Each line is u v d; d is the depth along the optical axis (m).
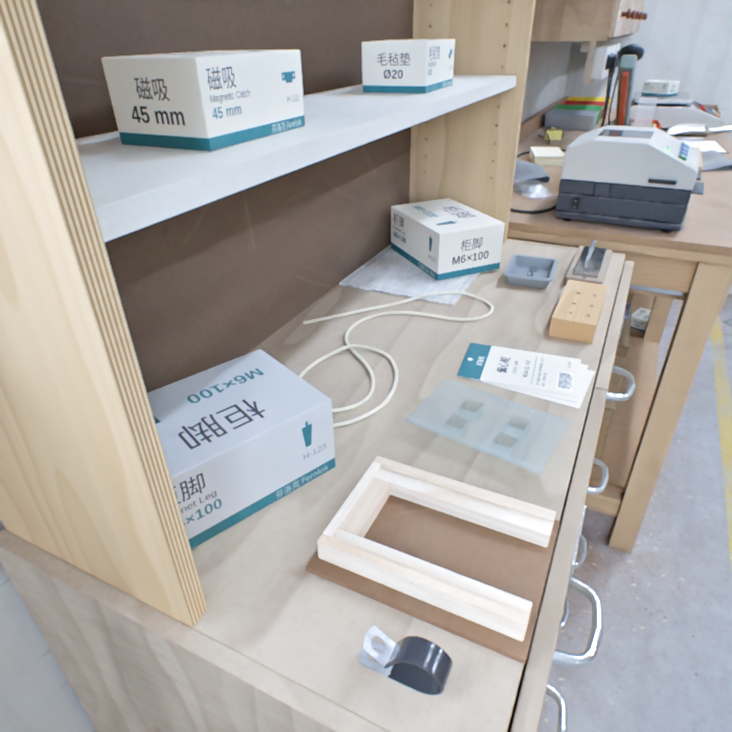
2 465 0.422
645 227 1.099
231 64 0.391
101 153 0.398
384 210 1.065
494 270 0.998
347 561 0.437
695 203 1.271
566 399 0.646
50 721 0.610
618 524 1.464
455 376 0.697
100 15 0.461
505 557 0.450
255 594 0.432
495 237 0.953
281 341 0.785
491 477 0.539
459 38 0.976
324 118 0.534
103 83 0.477
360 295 0.916
